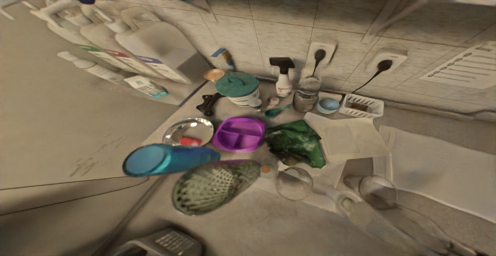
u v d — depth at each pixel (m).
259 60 0.518
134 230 0.957
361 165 0.404
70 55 0.435
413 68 0.381
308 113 0.508
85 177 0.666
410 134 0.461
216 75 0.544
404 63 0.373
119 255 0.886
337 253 0.909
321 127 0.474
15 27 0.395
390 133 0.462
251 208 1.041
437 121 0.498
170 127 0.428
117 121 0.699
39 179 0.539
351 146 0.436
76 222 0.701
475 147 0.443
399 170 0.395
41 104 0.481
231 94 0.404
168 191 1.095
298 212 1.032
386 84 0.469
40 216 0.579
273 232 0.964
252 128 0.465
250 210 1.034
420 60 0.353
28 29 0.413
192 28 0.447
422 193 0.361
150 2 0.391
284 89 0.489
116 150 0.743
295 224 0.991
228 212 1.024
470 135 0.468
